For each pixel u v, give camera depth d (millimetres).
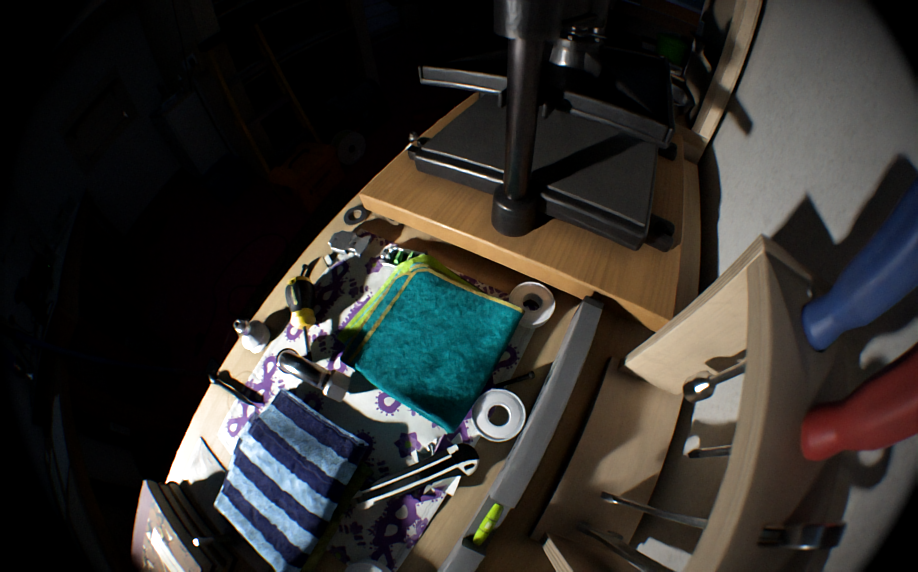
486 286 345
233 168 1560
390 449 254
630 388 266
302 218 1528
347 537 202
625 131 203
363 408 275
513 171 255
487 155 321
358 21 1585
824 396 59
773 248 98
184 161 1662
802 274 90
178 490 185
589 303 274
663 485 230
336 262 369
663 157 397
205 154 1514
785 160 194
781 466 51
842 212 102
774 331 78
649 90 246
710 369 191
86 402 283
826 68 87
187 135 1292
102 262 1290
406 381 265
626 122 196
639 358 236
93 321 972
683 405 284
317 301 340
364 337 293
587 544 189
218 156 1633
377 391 285
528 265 308
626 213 273
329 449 234
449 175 335
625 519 198
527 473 200
